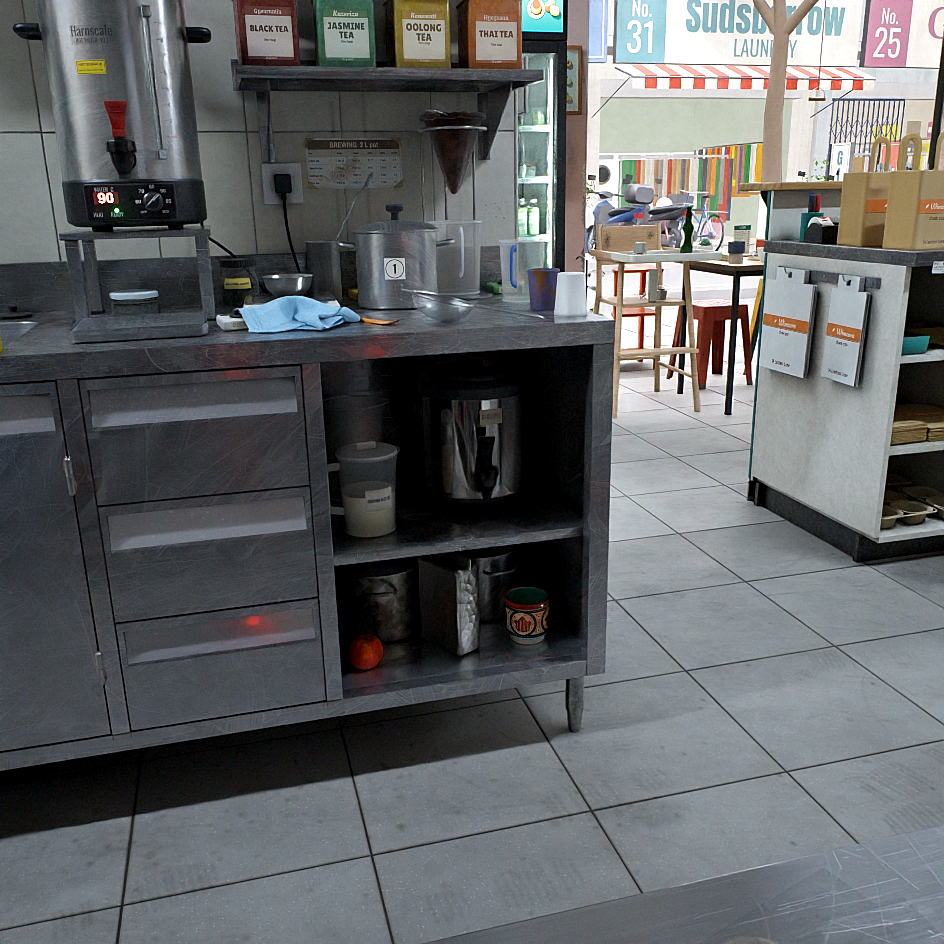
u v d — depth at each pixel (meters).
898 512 2.673
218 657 1.579
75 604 1.487
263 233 1.978
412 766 1.773
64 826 1.623
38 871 1.516
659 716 1.923
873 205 2.525
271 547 1.548
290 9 1.726
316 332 1.519
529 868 1.499
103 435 1.423
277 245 1.992
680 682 2.053
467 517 1.809
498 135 2.051
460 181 1.913
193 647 1.568
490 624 1.941
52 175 1.840
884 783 1.693
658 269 4.693
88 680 1.529
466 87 2.001
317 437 1.515
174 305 1.943
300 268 1.990
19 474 1.407
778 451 3.012
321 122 1.945
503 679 1.745
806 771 1.732
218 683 1.592
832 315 2.634
